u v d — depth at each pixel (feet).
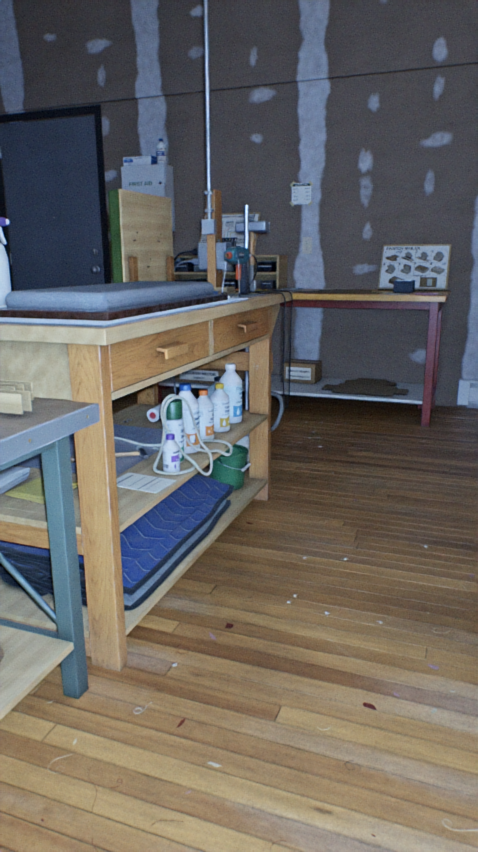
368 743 4.499
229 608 6.235
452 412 13.915
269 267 14.391
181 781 4.184
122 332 4.656
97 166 16.068
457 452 11.102
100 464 4.818
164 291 5.783
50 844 3.741
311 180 14.315
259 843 3.738
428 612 6.141
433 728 4.637
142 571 5.865
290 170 14.423
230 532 7.949
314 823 3.868
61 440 4.448
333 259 14.582
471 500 8.929
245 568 7.030
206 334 6.377
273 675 5.234
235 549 7.487
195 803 4.014
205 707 4.869
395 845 3.720
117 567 5.089
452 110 12.984
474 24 12.397
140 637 5.768
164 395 15.815
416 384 14.312
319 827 3.840
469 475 9.940
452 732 4.597
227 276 15.213
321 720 4.724
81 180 16.336
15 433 3.755
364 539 7.728
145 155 15.555
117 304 5.031
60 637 4.858
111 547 4.984
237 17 13.910
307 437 12.081
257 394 8.600
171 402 6.413
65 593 4.725
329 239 14.501
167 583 6.065
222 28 14.079
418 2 12.636
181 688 5.084
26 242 17.391
